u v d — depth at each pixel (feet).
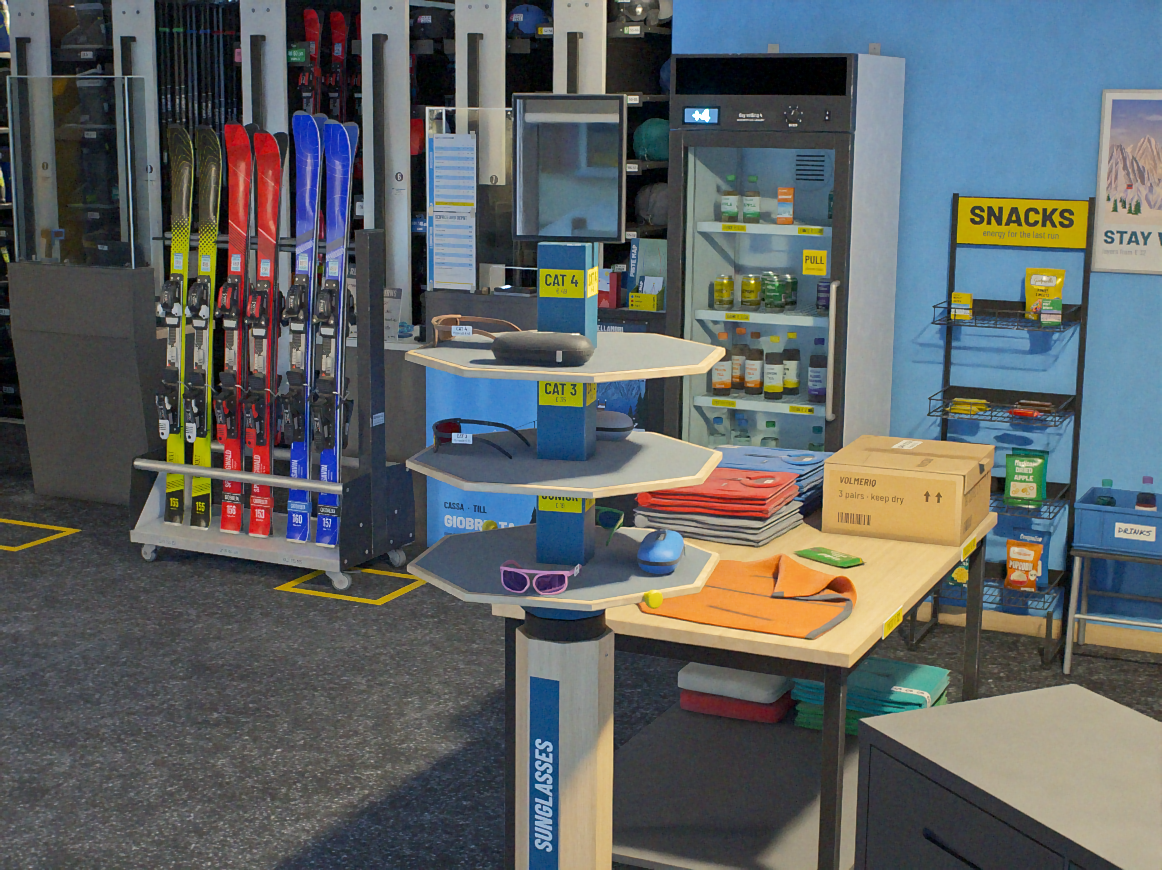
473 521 22.885
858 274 18.140
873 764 7.243
